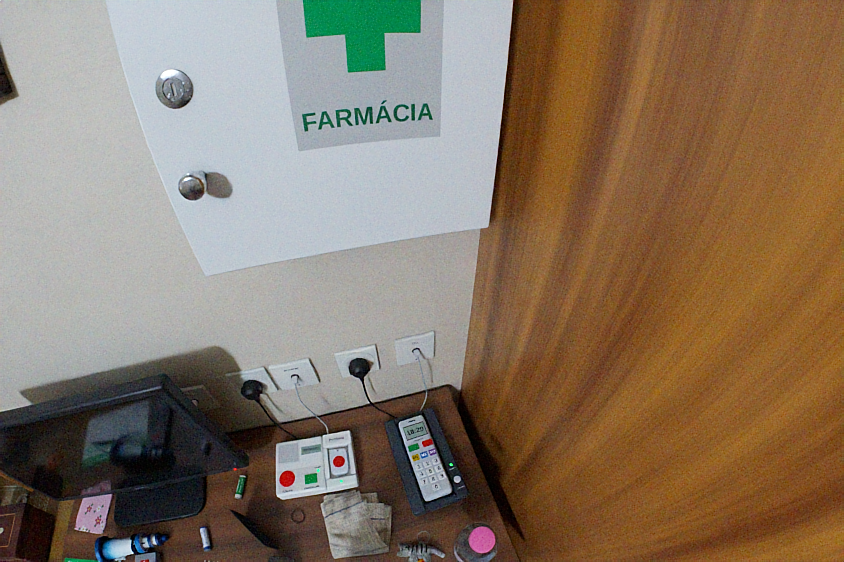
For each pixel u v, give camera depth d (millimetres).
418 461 592
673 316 205
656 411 230
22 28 142
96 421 328
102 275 341
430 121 255
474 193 315
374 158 261
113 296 366
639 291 234
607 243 259
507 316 483
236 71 181
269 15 166
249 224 258
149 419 369
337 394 687
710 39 129
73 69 194
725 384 168
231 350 510
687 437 200
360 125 239
